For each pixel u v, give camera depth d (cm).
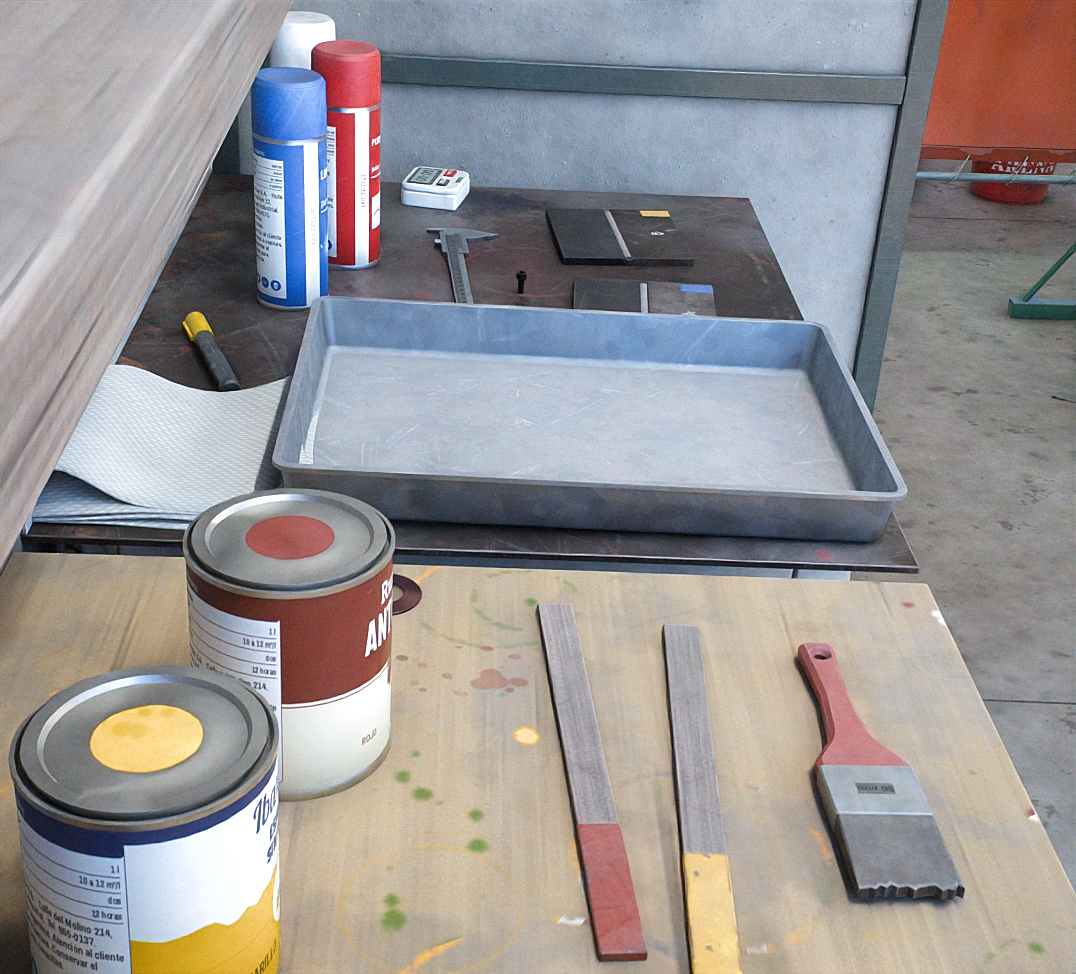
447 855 80.2
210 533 82.1
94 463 108.7
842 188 182.7
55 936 66.1
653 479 116.8
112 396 116.7
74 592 99.9
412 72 174.6
